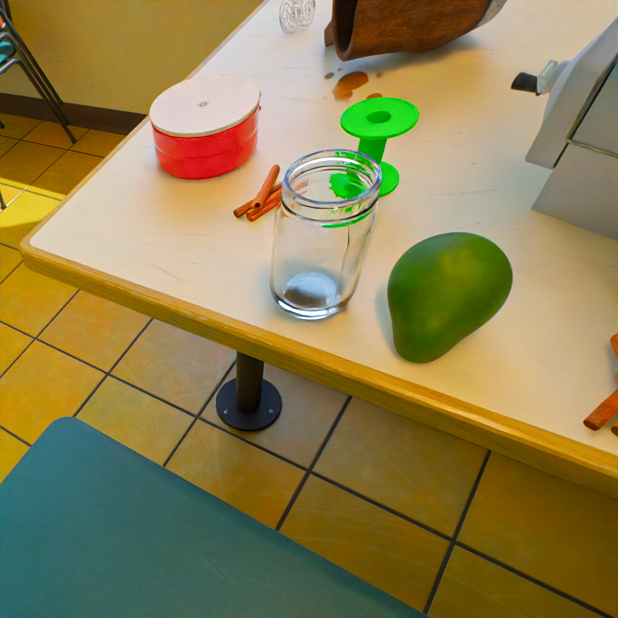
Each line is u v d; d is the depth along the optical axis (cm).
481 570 94.0
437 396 37.1
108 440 75.9
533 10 62.4
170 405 130.7
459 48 61.4
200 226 53.9
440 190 48.8
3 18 169.1
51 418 136.9
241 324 45.2
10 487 74.5
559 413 34.4
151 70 180.8
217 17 152.9
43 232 59.7
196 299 48.0
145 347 143.4
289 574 59.1
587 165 39.5
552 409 34.6
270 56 70.9
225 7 149.3
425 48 60.1
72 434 77.3
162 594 61.1
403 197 49.4
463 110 54.7
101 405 135.5
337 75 64.3
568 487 98.5
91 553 66.0
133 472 71.3
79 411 136.3
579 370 35.7
